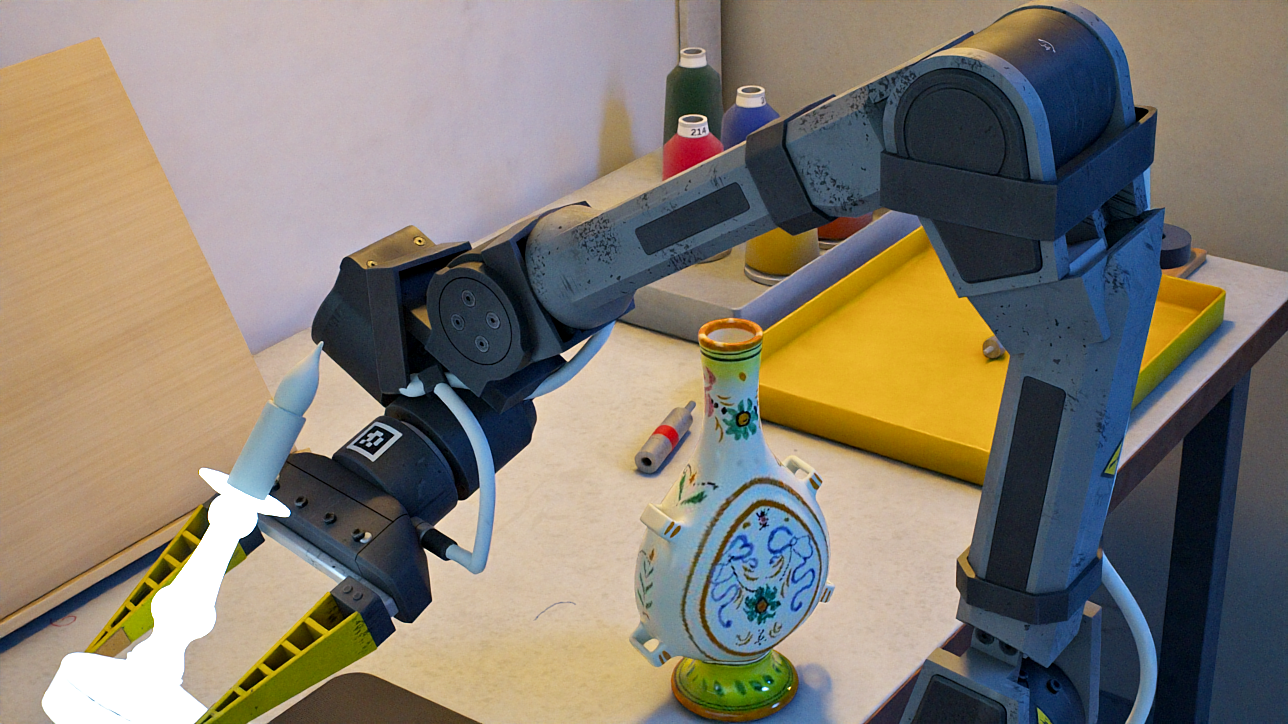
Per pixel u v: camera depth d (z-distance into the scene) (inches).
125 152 53.31
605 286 33.41
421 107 66.85
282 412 34.01
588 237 33.23
